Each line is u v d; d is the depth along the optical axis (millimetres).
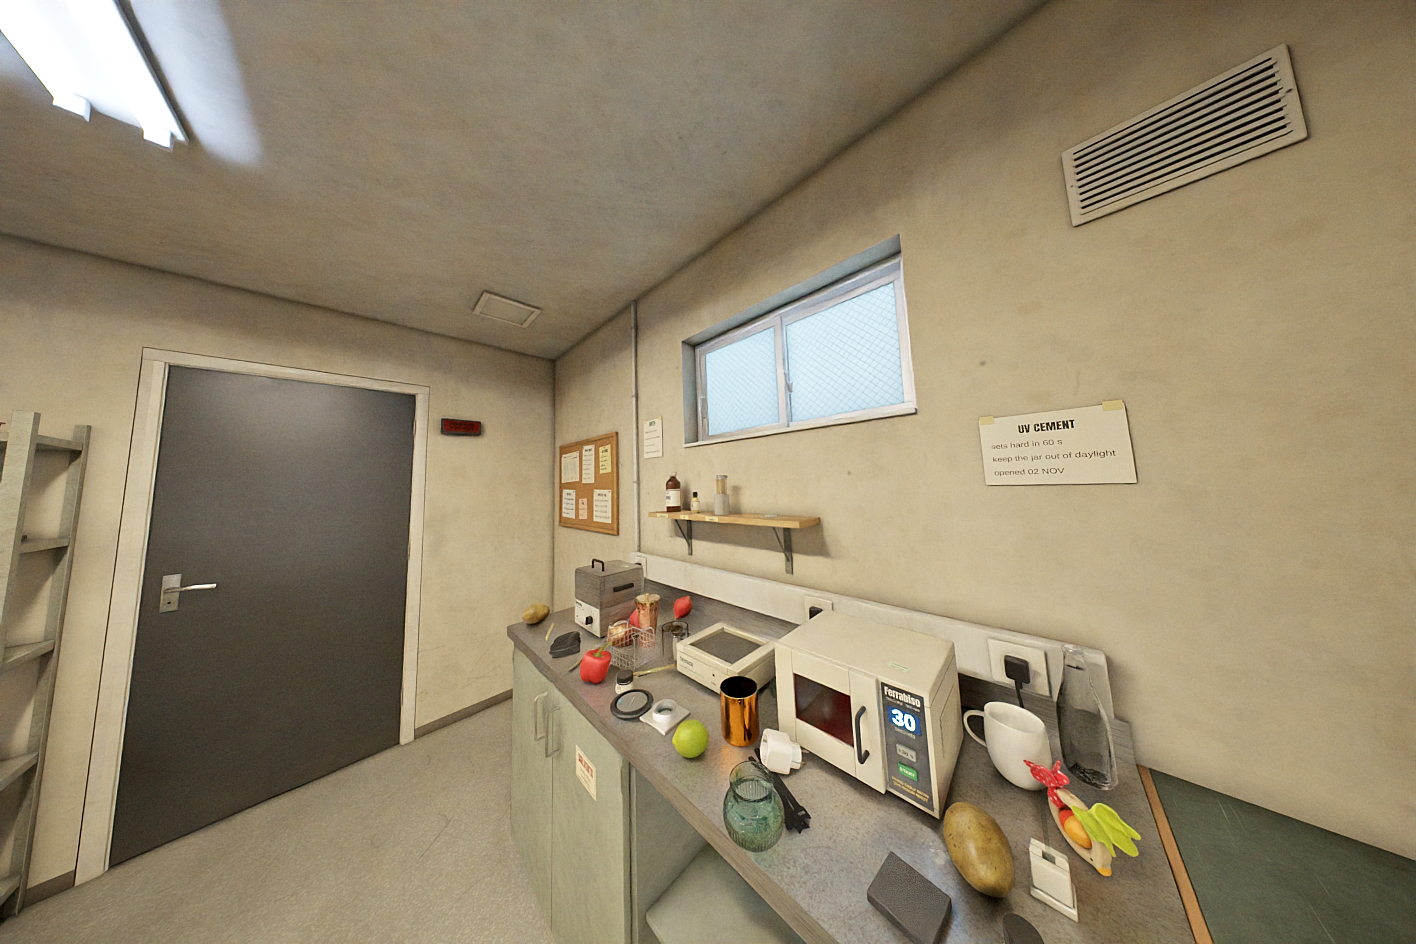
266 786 1508
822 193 1058
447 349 2121
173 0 662
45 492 1224
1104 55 649
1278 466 507
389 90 823
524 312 1853
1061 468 664
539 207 1180
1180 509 567
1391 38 463
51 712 1197
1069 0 686
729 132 950
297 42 730
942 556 798
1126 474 606
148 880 1208
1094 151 646
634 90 841
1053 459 672
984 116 777
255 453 1571
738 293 1290
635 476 1705
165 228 1213
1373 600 456
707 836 517
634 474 1712
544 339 2225
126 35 694
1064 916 388
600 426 2030
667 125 926
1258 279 525
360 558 1779
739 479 1248
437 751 1761
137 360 1375
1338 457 476
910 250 874
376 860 1247
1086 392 648
